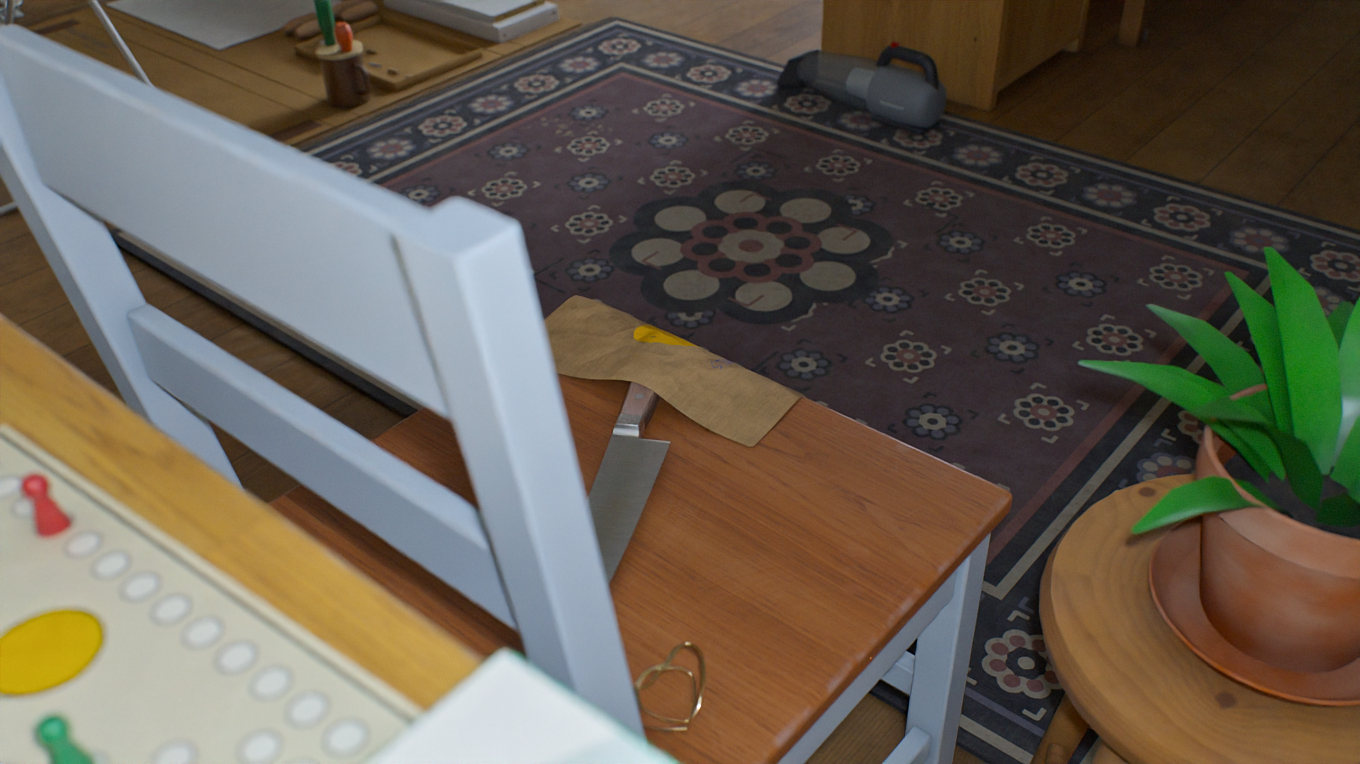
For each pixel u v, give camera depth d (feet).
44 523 1.487
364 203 1.484
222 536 1.500
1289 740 2.377
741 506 2.954
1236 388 2.537
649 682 2.524
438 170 7.653
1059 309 6.227
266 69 9.050
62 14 10.167
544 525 1.566
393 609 1.396
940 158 7.609
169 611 1.393
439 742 1.043
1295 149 7.634
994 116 8.129
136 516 1.523
